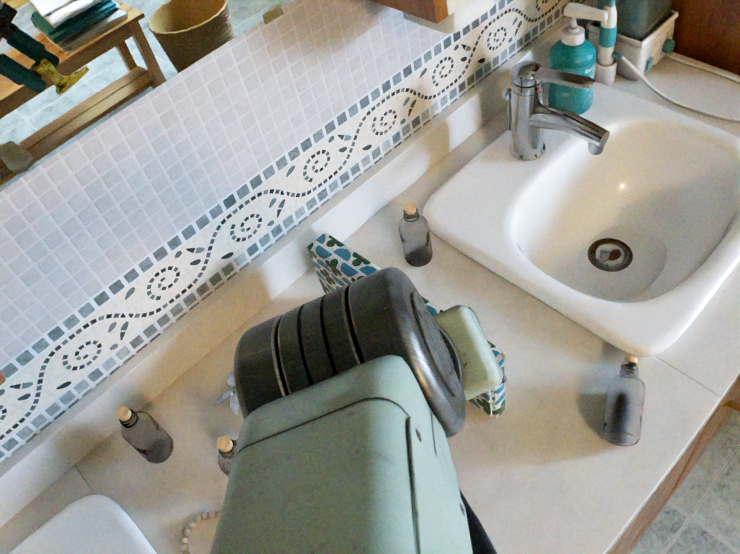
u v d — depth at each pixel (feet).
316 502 0.531
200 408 2.685
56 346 2.344
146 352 2.629
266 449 0.632
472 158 3.340
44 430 2.474
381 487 0.517
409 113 3.100
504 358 2.149
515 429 2.378
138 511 2.437
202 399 2.711
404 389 0.662
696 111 3.251
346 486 0.532
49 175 2.013
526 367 2.531
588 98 3.239
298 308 0.850
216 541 0.551
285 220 2.871
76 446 2.569
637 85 3.479
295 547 0.496
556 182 3.212
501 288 2.792
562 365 2.507
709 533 4.515
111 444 2.649
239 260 2.794
